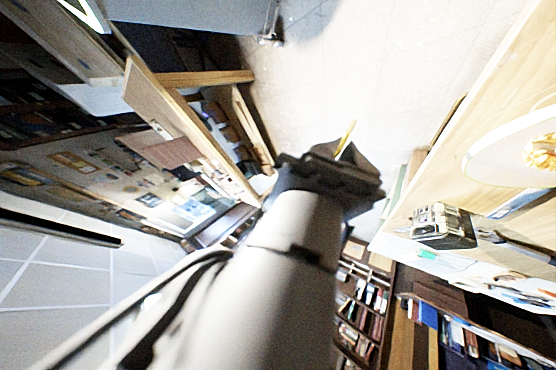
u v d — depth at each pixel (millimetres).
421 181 307
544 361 937
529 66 146
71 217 1973
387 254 752
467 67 535
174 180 3193
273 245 56
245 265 52
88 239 1691
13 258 1061
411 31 533
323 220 70
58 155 1985
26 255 1137
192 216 3853
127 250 2019
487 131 198
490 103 177
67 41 1017
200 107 1634
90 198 2197
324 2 581
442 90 612
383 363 1446
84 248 1574
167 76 654
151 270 1913
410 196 354
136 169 2651
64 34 1002
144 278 1696
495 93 169
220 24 511
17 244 1178
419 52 562
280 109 1106
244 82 1000
